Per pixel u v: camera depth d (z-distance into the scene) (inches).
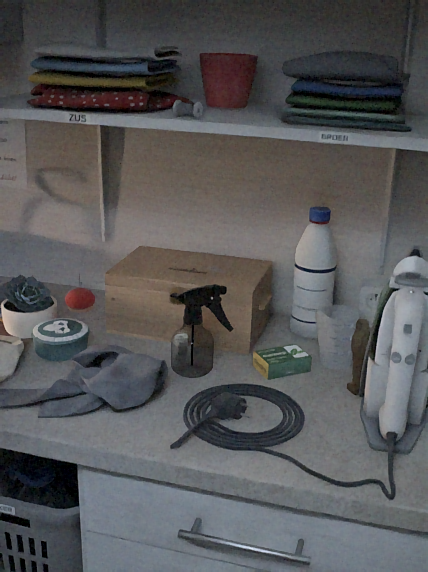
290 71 45.41
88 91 48.30
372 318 59.51
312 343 56.17
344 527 40.05
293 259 59.57
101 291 64.87
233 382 49.80
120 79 47.31
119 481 43.23
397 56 51.96
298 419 45.13
